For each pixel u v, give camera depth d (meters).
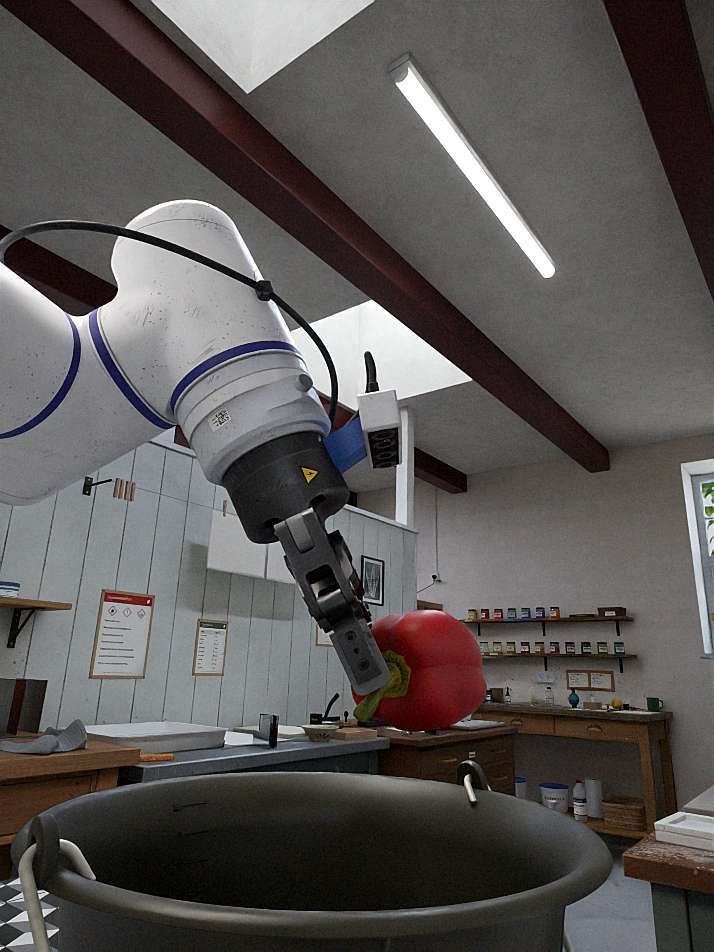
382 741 2.581
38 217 2.643
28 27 1.845
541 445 5.093
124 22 1.733
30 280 2.792
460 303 3.160
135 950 0.249
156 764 1.764
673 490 4.782
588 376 3.888
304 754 2.213
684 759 4.294
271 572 2.856
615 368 3.775
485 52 1.874
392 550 3.944
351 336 4.633
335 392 0.442
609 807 4.043
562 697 4.881
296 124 2.146
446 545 5.857
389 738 2.684
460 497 5.900
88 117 2.146
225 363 0.399
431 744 2.659
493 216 2.548
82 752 1.595
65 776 1.572
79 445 0.437
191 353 0.406
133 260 0.434
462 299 3.126
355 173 2.350
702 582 4.757
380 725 3.123
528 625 5.191
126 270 0.440
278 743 2.323
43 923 0.244
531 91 1.995
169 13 1.809
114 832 0.401
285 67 1.942
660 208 2.474
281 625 3.064
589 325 3.320
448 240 2.700
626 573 4.832
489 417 4.567
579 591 5.012
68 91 2.050
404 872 0.464
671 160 2.027
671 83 1.765
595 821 4.163
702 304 3.100
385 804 0.491
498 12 1.759
